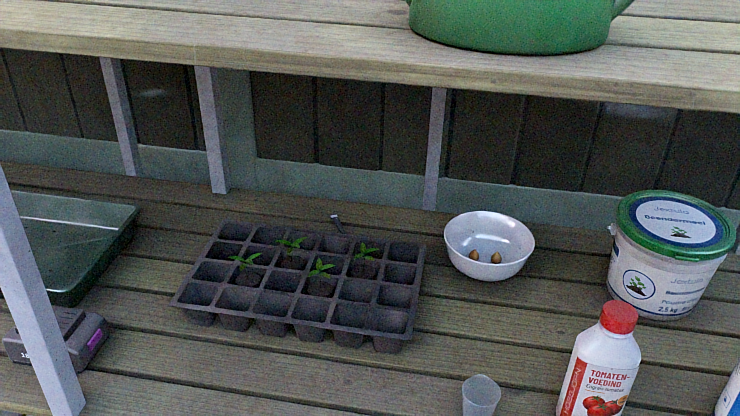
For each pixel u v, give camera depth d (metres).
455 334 0.973
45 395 0.807
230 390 0.882
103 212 1.154
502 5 0.474
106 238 1.143
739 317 1.008
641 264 0.951
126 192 1.272
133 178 1.316
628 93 0.466
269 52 0.499
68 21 0.543
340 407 0.860
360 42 0.515
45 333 0.746
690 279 0.935
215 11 0.577
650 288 0.963
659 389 0.887
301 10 0.580
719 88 0.453
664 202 1.010
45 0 0.600
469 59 0.488
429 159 1.203
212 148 1.217
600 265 1.109
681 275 0.930
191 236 1.157
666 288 0.951
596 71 0.473
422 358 0.926
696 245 0.919
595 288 1.059
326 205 1.247
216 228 1.178
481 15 0.482
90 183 1.298
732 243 0.920
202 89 1.149
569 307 1.020
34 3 0.582
